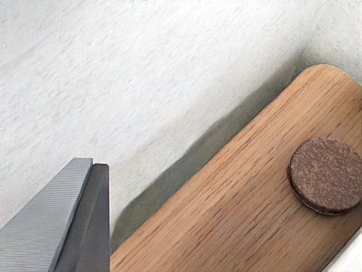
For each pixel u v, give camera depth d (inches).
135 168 20.88
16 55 11.12
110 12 12.74
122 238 25.70
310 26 27.11
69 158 16.00
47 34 11.46
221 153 23.41
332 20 27.05
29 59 11.54
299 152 23.31
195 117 22.47
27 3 10.38
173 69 17.63
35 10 10.69
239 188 22.77
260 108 30.12
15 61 11.22
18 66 11.40
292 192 22.98
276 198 22.77
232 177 22.96
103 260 3.29
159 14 14.59
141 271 20.73
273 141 23.98
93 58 13.47
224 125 26.68
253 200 22.60
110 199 20.97
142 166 21.35
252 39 21.67
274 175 23.24
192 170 27.50
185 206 22.12
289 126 24.43
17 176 14.33
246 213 22.31
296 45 27.39
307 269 21.55
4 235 2.71
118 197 21.53
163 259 21.04
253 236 21.90
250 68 23.95
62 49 12.22
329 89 25.61
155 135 20.24
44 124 13.69
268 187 22.95
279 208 22.58
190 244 21.44
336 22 26.95
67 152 15.65
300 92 25.34
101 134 16.62
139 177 21.92
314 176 22.86
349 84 25.88
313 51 28.91
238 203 22.46
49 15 11.11
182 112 20.89
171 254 21.17
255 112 29.82
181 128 22.01
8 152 13.25
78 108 14.50
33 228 2.77
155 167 22.66
